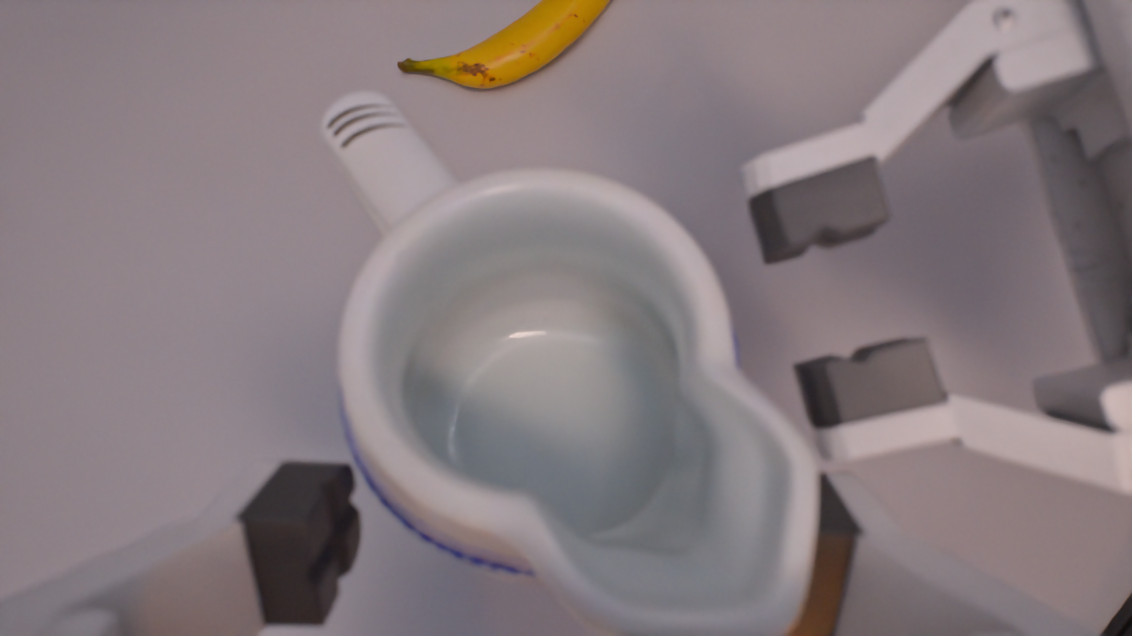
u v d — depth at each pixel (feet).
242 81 1.247
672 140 1.288
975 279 1.304
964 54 0.266
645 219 0.307
